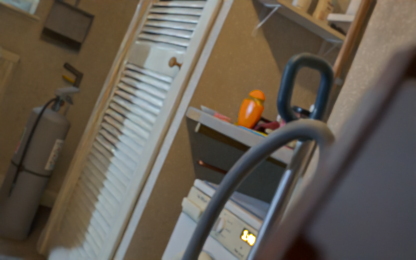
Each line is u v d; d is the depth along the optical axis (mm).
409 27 1212
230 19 1975
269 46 2058
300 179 1342
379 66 1250
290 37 2087
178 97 2013
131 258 1990
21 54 3349
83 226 2400
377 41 1283
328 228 222
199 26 2053
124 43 2696
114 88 2644
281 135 1097
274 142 1107
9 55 3262
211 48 1972
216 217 1211
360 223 207
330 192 236
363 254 195
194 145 2009
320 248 220
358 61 1315
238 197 1793
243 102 1877
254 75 2055
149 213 1986
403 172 202
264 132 1739
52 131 2712
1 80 3278
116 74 2690
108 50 3566
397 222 189
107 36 3546
